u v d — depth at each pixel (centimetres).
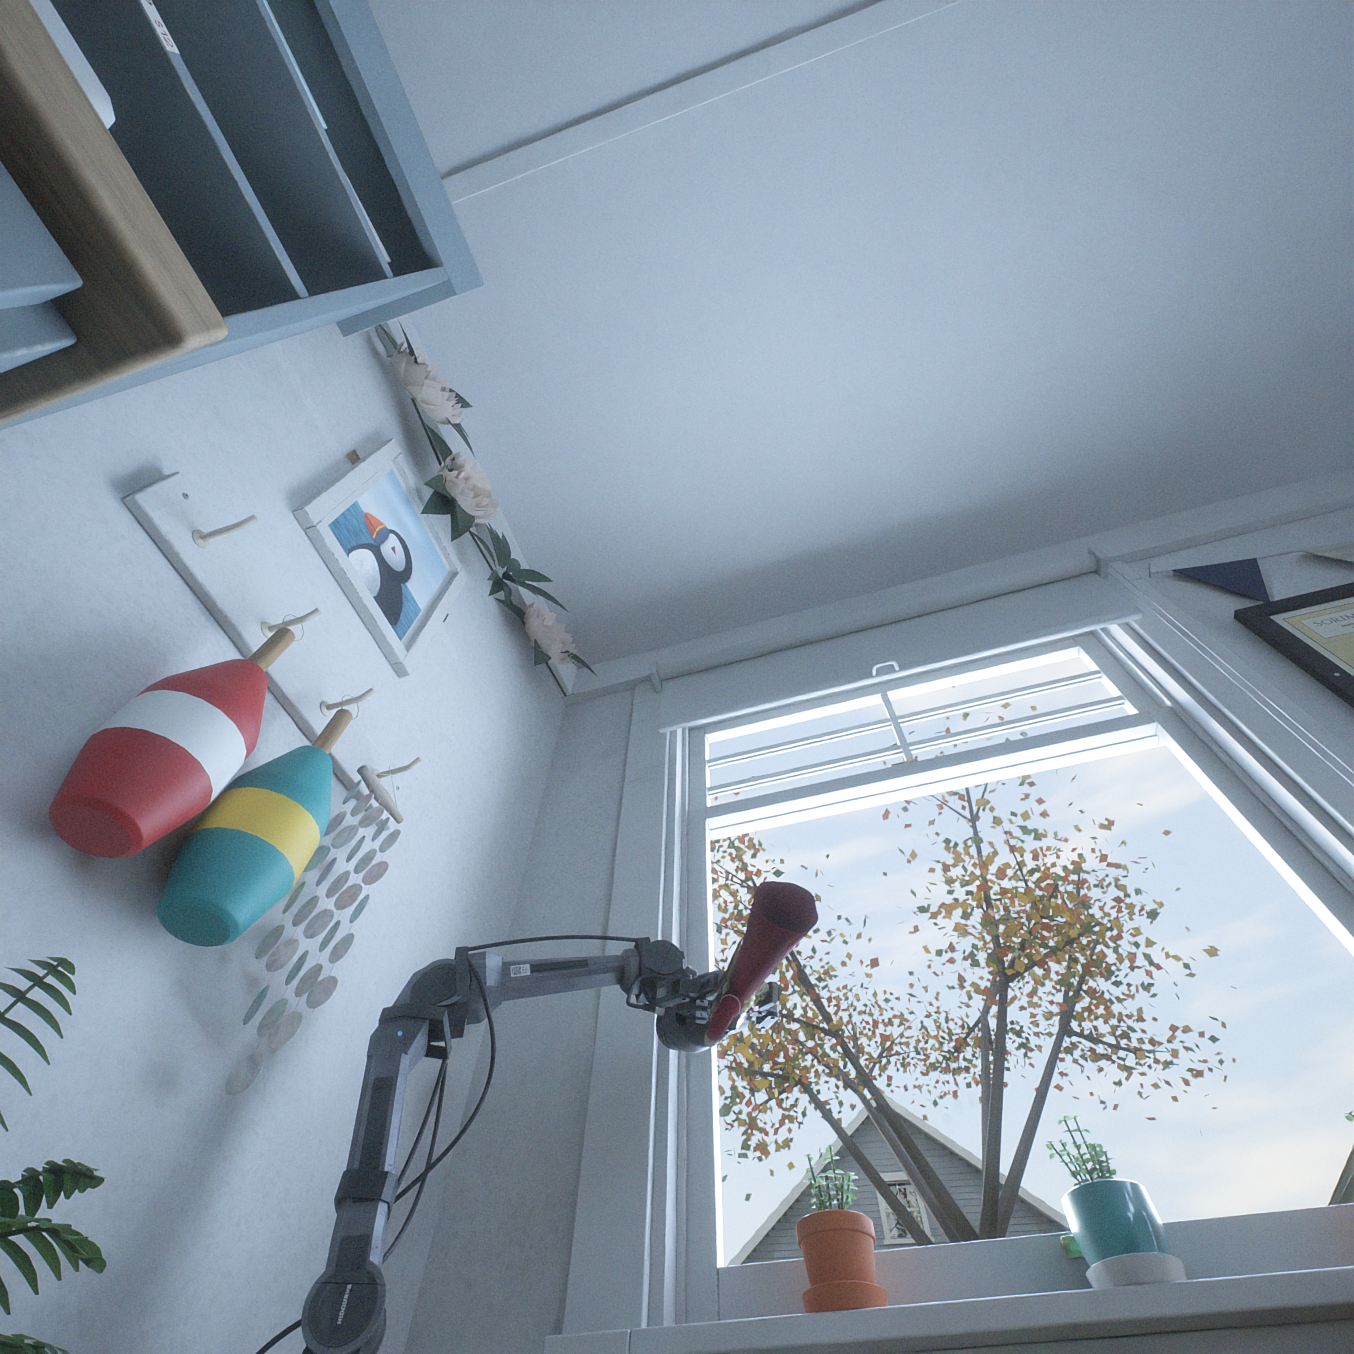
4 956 53.8
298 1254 71.4
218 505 86.2
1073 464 162.2
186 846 65.8
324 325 112.4
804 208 135.3
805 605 183.3
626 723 171.5
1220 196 133.7
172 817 60.0
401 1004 77.6
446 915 111.0
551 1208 88.9
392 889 99.9
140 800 57.3
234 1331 63.4
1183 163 130.9
